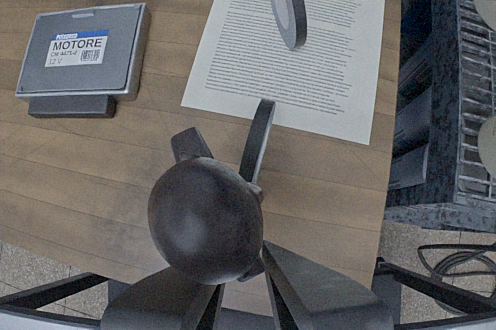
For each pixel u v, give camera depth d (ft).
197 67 1.144
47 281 3.912
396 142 2.503
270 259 0.391
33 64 1.083
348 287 0.265
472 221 2.464
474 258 3.725
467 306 1.825
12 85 1.165
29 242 1.067
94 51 1.079
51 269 3.936
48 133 1.127
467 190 1.281
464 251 3.845
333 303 0.236
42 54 1.088
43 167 1.108
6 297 1.681
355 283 0.273
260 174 1.085
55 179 1.100
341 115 1.106
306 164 1.086
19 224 1.078
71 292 2.349
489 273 3.710
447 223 2.470
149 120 1.122
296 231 1.055
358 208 1.061
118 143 1.113
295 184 1.078
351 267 1.033
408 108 2.252
